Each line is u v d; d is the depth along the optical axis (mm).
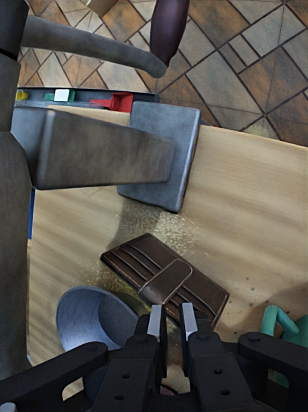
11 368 112
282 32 891
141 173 197
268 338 85
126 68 1226
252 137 217
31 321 396
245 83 995
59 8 1376
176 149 238
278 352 75
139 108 249
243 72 991
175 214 259
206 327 111
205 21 1022
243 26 956
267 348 79
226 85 1031
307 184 201
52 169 123
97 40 132
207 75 1059
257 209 223
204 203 244
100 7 1176
